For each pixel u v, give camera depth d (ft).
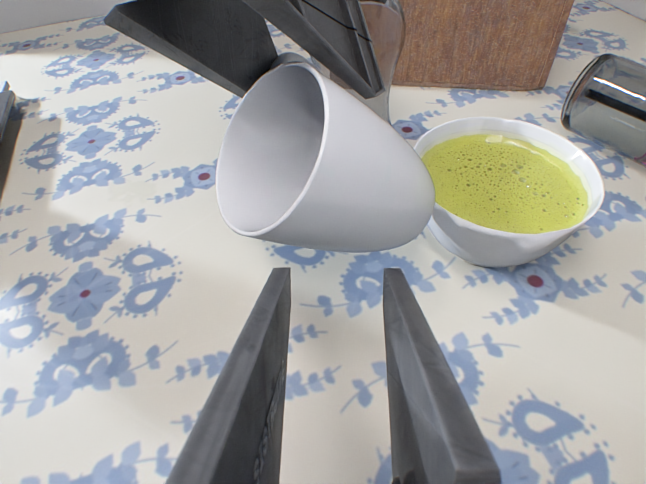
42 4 2.083
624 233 1.079
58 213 1.191
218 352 0.892
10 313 0.970
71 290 1.010
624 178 1.221
